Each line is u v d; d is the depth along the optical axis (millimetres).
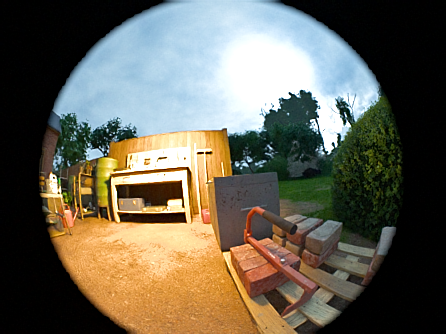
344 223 560
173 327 101
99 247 469
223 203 746
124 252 576
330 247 278
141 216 1969
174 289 346
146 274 412
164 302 236
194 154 2386
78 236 391
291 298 167
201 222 1654
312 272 245
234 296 316
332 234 279
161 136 2282
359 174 408
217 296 322
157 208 1509
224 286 394
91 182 2242
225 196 754
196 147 2407
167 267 536
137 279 337
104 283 156
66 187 1644
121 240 770
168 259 638
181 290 348
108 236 750
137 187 2061
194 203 2276
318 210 1226
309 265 292
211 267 576
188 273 504
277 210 818
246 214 767
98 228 849
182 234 1166
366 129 294
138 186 2070
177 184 2252
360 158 402
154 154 2132
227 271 511
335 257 244
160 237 1038
